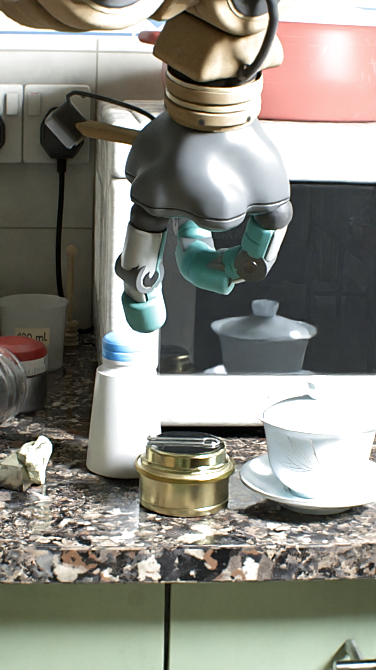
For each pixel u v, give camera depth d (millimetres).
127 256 798
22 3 662
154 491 923
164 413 1074
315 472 917
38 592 913
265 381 1077
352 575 891
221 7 704
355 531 904
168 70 773
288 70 1084
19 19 690
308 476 920
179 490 914
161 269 809
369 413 940
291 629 941
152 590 921
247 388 1076
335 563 887
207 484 918
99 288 1179
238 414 1081
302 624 940
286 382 1079
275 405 949
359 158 1039
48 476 996
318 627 943
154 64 1402
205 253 840
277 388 1079
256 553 879
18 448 1059
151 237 789
